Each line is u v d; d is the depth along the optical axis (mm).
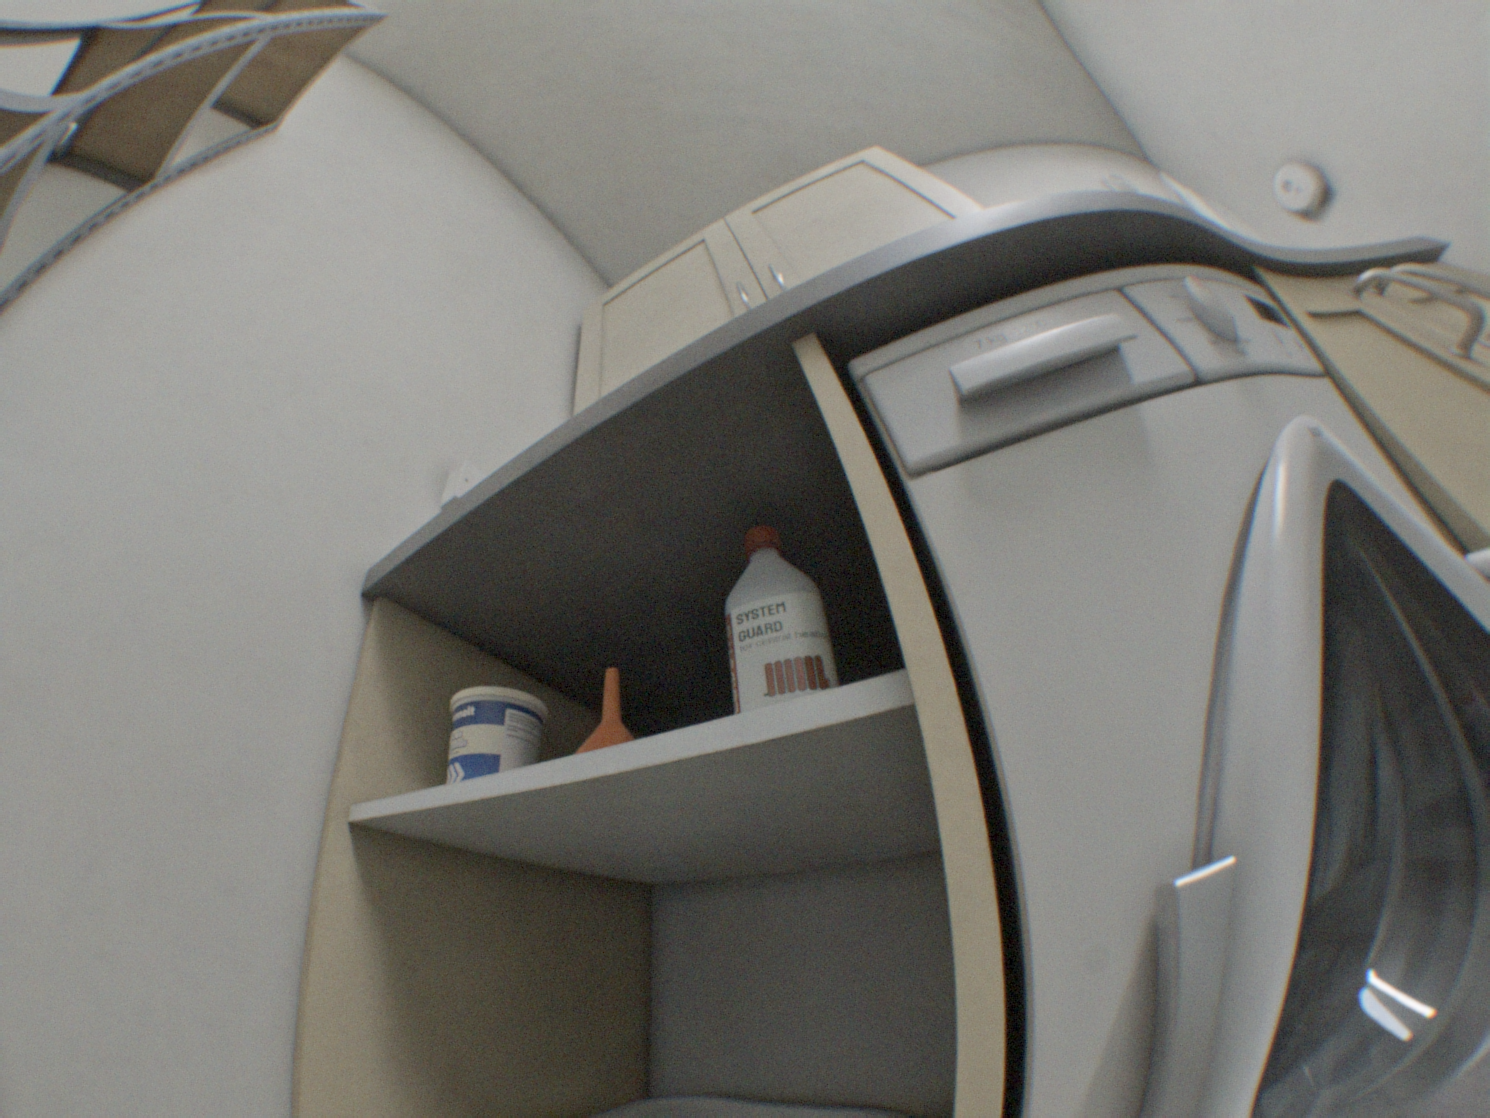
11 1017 205
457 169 1099
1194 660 129
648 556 545
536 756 559
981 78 567
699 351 351
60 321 322
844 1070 586
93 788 338
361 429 674
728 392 364
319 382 628
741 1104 604
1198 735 122
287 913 451
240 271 537
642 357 1026
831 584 566
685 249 1117
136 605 402
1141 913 120
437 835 540
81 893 305
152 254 418
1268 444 87
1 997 205
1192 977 80
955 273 245
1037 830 161
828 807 383
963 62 532
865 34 623
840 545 508
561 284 1382
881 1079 549
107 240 354
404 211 865
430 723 632
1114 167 456
